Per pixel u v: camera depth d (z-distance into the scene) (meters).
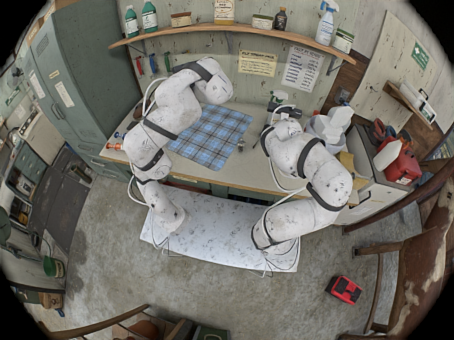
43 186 1.442
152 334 0.601
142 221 1.408
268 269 0.613
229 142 0.793
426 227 0.430
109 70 0.645
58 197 1.397
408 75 0.339
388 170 0.565
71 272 0.906
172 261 1.226
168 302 0.997
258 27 0.436
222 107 0.948
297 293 1.058
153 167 0.351
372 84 0.560
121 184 1.613
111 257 1.153
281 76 0.760
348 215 1.013
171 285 1.097
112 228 1.325
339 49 0.412
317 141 0.309
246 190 0.757
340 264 1.168
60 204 1.347
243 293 1.090
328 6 0.274
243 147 0.780
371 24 0.273
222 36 0.618
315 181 0.277
